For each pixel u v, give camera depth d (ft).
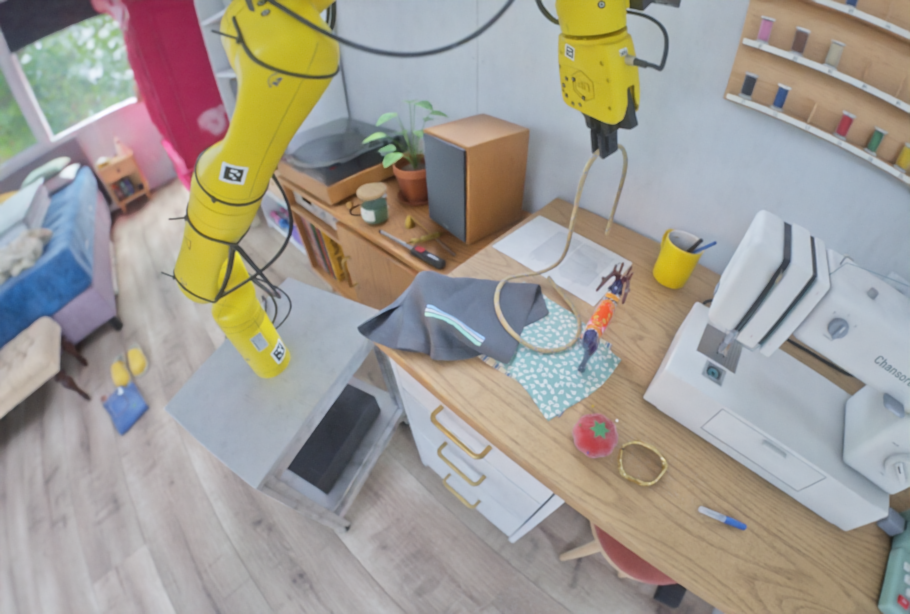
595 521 1.248
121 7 4.086
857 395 1.028
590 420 1.401
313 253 5.187
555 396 1.618
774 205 1.759
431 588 2.796
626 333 1.867
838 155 1.304
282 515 3.265
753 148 1.688
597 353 1.779
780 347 1.713
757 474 1.227
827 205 1.486
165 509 3.147
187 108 5.942
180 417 2.054
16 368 2.991
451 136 2.443
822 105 1.224
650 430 1.458
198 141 6.501
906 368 0.640
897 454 0.708
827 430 1.049
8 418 3.641
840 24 0.922
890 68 0.839
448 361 1.788
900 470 0.673
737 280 1.030
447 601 2.705
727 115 1.701
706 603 2.375
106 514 2.956
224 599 2.554
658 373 1.521
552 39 2.215
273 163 1.105
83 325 4.480
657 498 1.237
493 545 3.079
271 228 7.209
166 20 4.619
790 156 1.534
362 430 3.383
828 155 1.351
